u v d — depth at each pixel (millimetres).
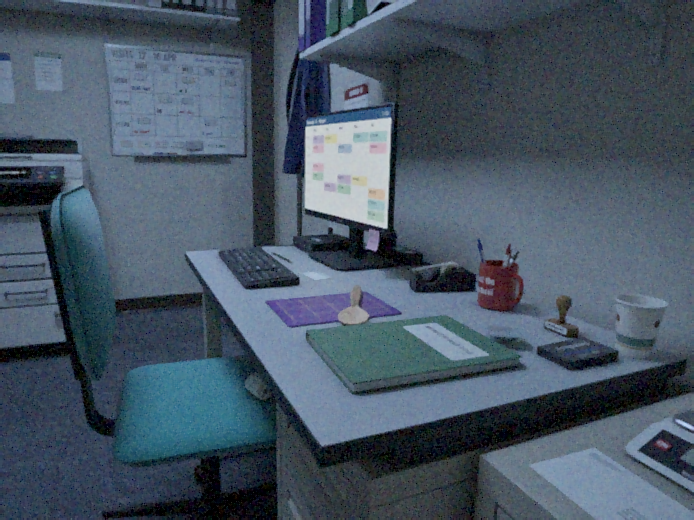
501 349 788
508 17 1084
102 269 1120
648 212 886
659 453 589
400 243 1699
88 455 1744
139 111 3127
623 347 814
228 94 3328
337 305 1056
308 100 2206
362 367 711
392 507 606
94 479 1615
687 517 499
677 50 816
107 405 2101
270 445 1123
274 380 707
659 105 853
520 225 1182
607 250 970
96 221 1175
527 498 541
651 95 865
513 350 833
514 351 829
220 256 1517
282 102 3494
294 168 2256
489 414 640
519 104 1158
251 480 1640
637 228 908
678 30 811
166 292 3420
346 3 1274
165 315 3304
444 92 1418
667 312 865
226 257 1455
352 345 794
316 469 774
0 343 2422
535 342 872
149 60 3093
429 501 629
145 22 3049
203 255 1562
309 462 798
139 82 3094
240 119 3392
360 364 721
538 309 1067
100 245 1153
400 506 611
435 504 635
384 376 683
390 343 806
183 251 3415
